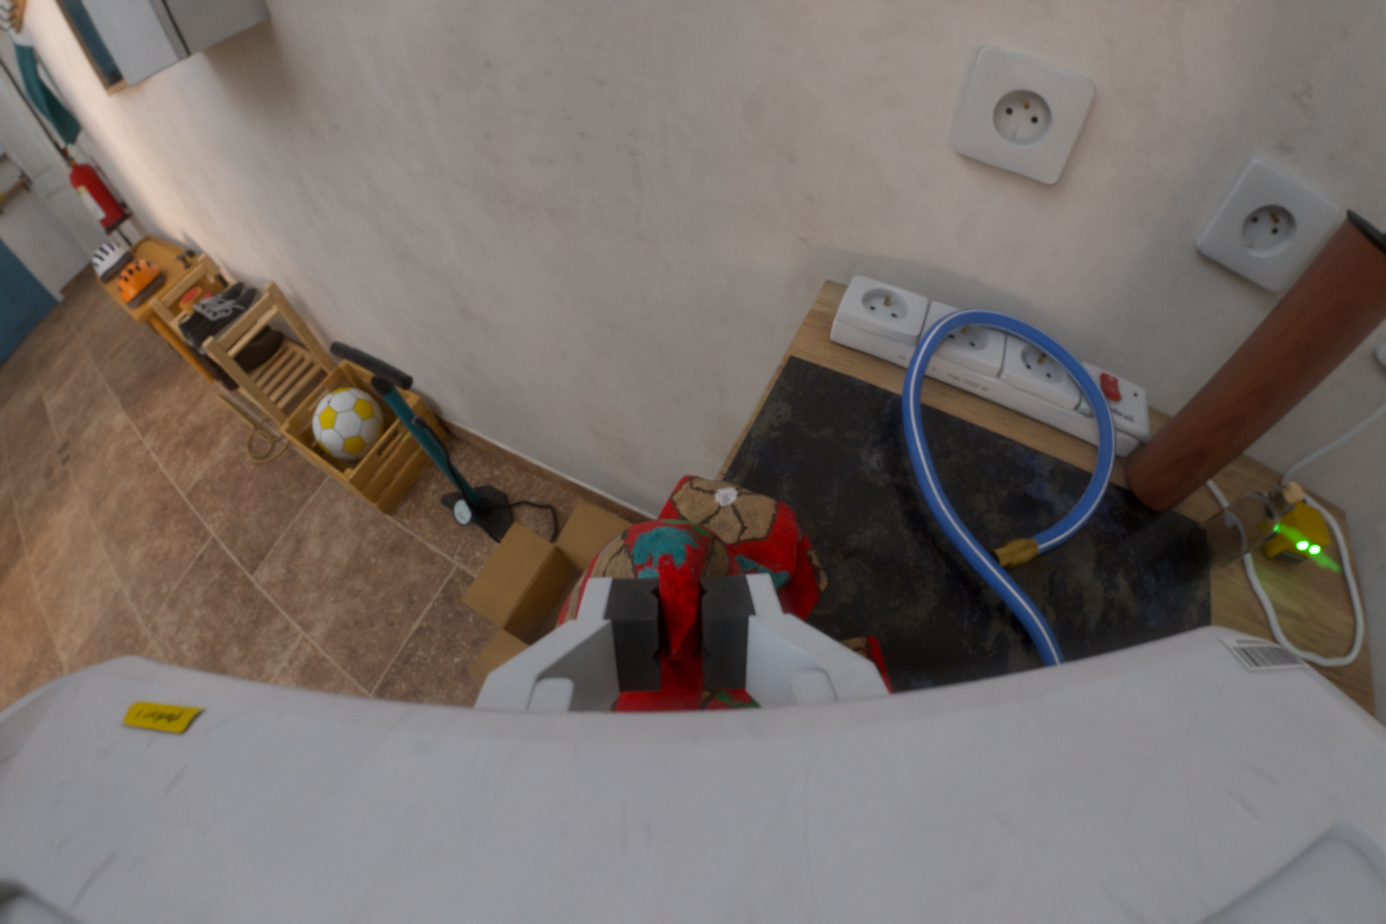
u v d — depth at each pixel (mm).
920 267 417
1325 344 174
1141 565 307
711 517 321
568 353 802
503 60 408
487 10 365
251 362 1416
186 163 888
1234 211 230
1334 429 283
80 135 1158
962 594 304
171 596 1122
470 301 809
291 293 1235
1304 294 179
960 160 326
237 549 1221
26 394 1720
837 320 402
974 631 290
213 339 1022
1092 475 350
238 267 1316
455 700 1033
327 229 832
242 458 1407
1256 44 157
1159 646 59
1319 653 251
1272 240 230
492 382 1032
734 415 732
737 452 365
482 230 642
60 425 1548
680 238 516
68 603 1064
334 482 1352
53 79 847
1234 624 276
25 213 1805
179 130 767
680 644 92
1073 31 217
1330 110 152
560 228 578
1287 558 288
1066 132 262
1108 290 339
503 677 69
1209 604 285
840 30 288
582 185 509
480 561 1223
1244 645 54
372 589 1173
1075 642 281
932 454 362
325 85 512
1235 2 148
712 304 575
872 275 448
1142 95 223
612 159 466
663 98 389
